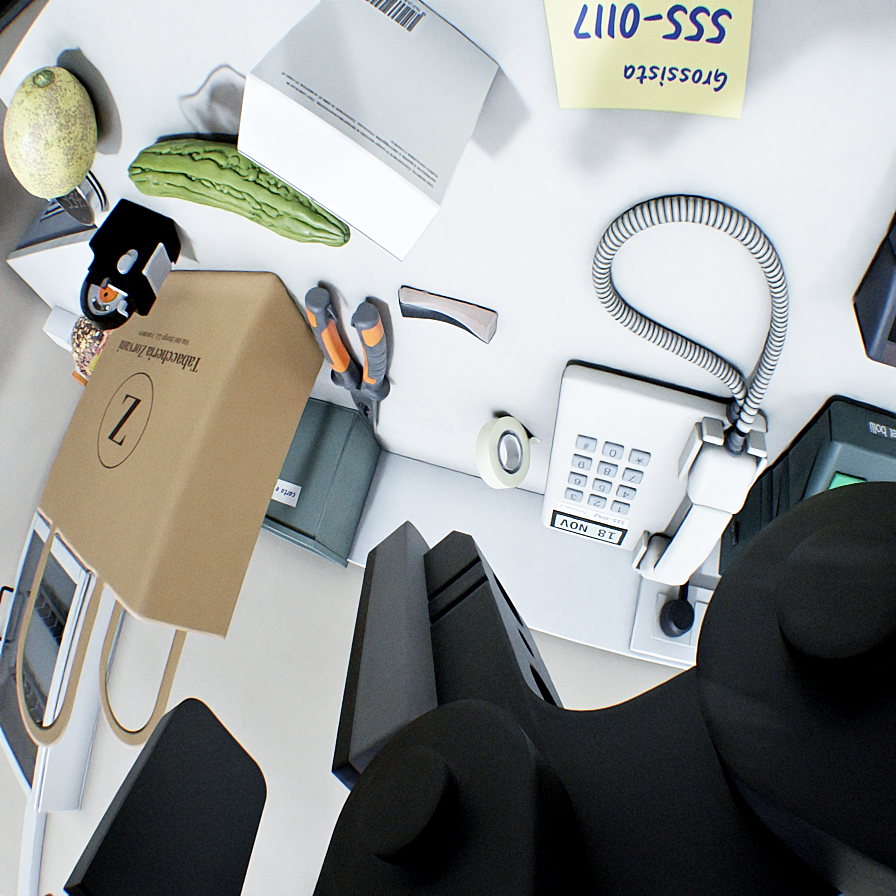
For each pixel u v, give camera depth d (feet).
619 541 1.268
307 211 0.665
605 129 0.506
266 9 0.482
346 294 1.058
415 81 0.402
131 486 0.913
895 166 0.310
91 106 0.643
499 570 1.656
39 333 2.353
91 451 1.010
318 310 1.011
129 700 1.805
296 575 1.902
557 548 1.637
